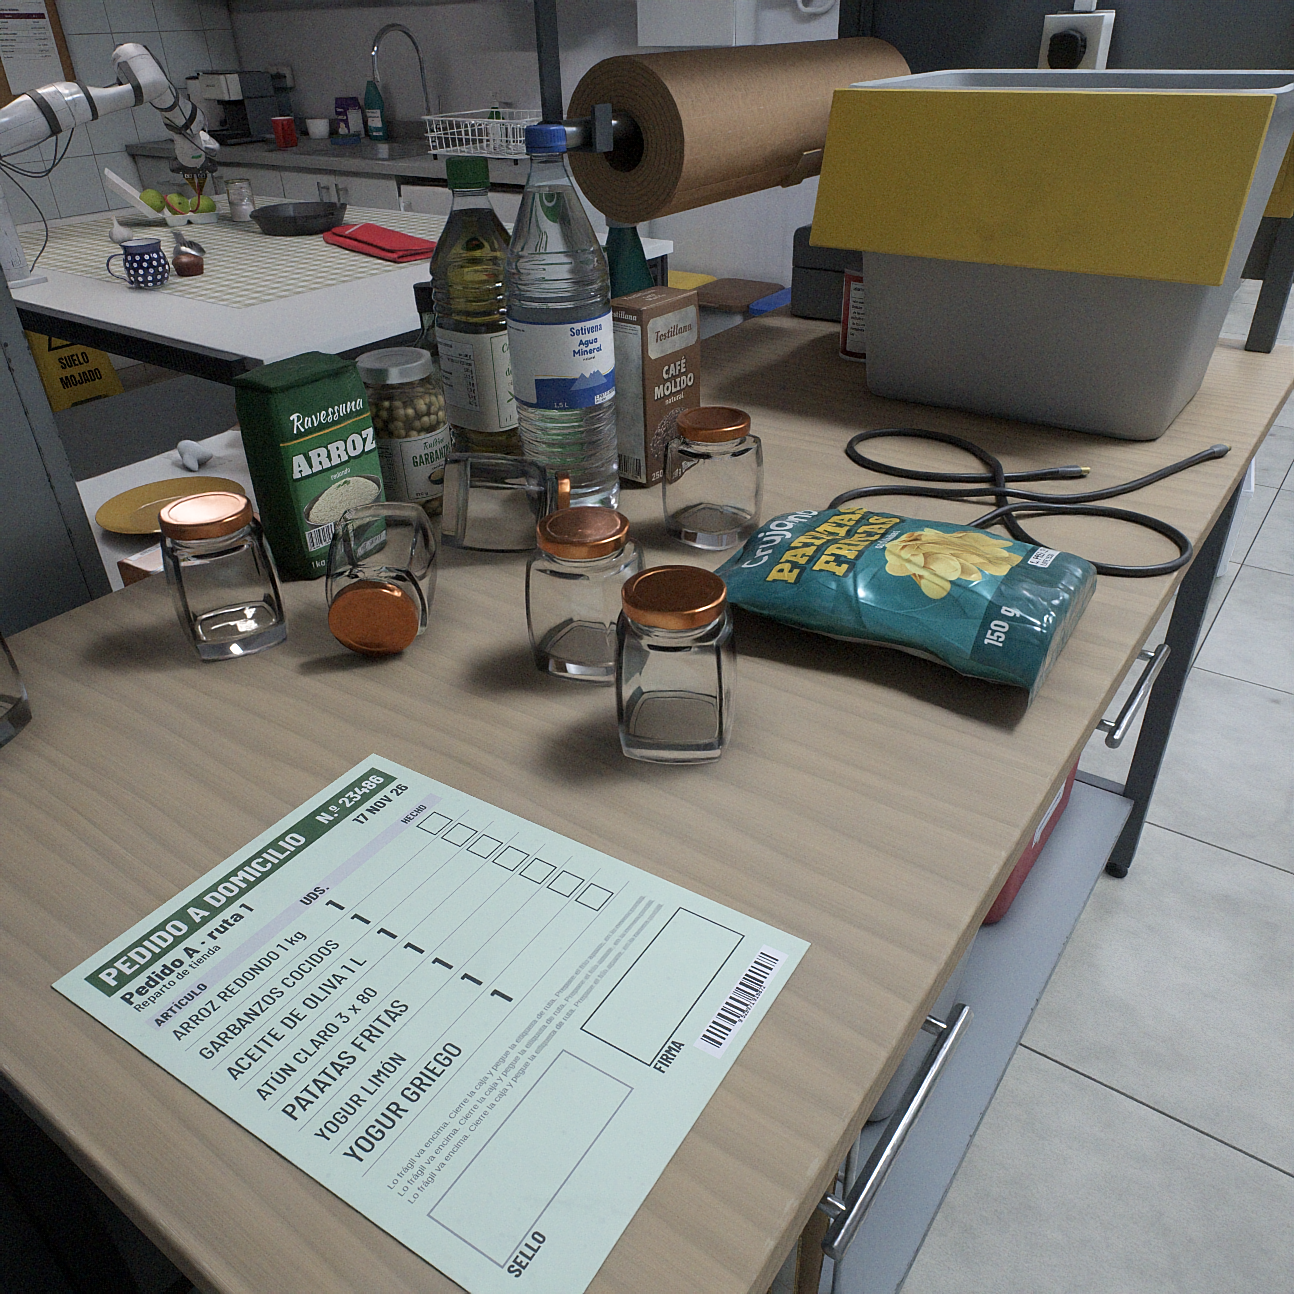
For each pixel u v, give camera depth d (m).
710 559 0.855
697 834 0.570
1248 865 1.791
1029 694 0.676
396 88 3.932
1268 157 0.966
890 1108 1.195
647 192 0.961
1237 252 1.025
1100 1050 1.484
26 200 3.857
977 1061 1.277
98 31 3.891
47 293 2.308
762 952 0.496
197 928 0.519
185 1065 0.451
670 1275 0.371
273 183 3.702
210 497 0.731
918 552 0.702
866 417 1.141
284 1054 0.454
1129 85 1.130
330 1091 0.438
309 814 0.592
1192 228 0.882
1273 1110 1.397
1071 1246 1.251
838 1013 0.466
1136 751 1.645
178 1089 0.442
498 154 3.244
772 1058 0.447
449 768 0.626
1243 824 1.880
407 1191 0.399
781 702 0.676
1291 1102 1.406
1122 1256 1.240
